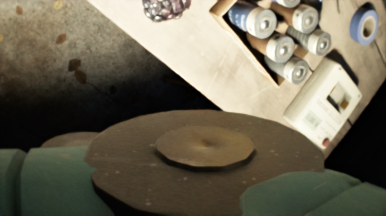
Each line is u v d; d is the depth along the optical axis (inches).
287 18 17.18
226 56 18.47
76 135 5.08
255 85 20.16
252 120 1.97
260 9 15.38
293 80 17.75
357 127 61.15
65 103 48.68
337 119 23.13
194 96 58.25
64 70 46.78
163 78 54.16
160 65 53.28
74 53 46.53
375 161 69.68
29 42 42.94
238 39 17.01
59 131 49.87
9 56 42.24
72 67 47.13
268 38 16.79
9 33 41.10
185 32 16.86
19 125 46.47
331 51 22.03
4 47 41.43
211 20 17.23
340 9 20.96
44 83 46.09
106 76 50.04
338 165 67.68
